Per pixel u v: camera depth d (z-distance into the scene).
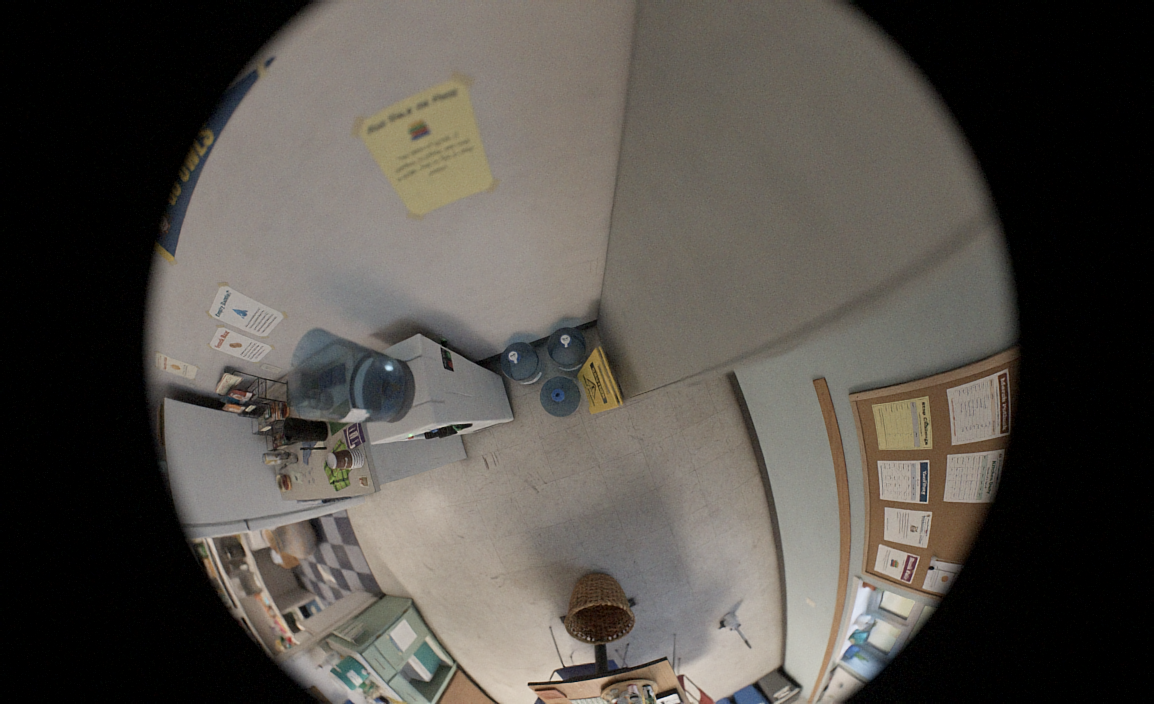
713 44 0.129
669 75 0.228
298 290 0.417
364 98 0.170
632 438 1.554
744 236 0.285
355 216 0.372
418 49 0.144
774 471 1.287
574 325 1.623
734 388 1.605
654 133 0.352
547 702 0.422
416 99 0.229
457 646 1.000
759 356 0.341
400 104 0.221
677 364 0.667
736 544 1.307
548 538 1.374
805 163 0.145
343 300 0.569
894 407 0.433
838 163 0.109
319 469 0.643
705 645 0.998
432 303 0.825
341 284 0.513
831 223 0.151
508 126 0.364
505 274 0.853
